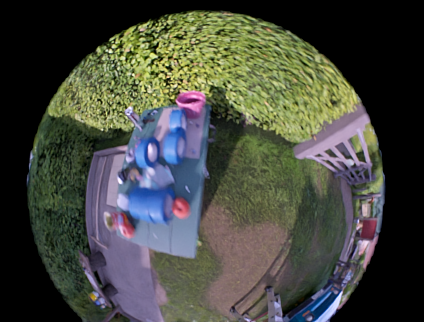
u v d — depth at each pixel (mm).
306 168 1040
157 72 375
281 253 932
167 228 439
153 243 431
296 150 992
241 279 909
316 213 970
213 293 889
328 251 861
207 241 969
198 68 389
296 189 1012
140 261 933
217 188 1016
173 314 814
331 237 897
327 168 1045
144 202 313
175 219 443
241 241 964
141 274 910
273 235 953
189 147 474
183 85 533
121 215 402
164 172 441
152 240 432
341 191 978
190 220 442
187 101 434
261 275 906
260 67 322
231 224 984
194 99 429
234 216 992
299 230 935
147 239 433
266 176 1029
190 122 482
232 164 1036
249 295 868
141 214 319
